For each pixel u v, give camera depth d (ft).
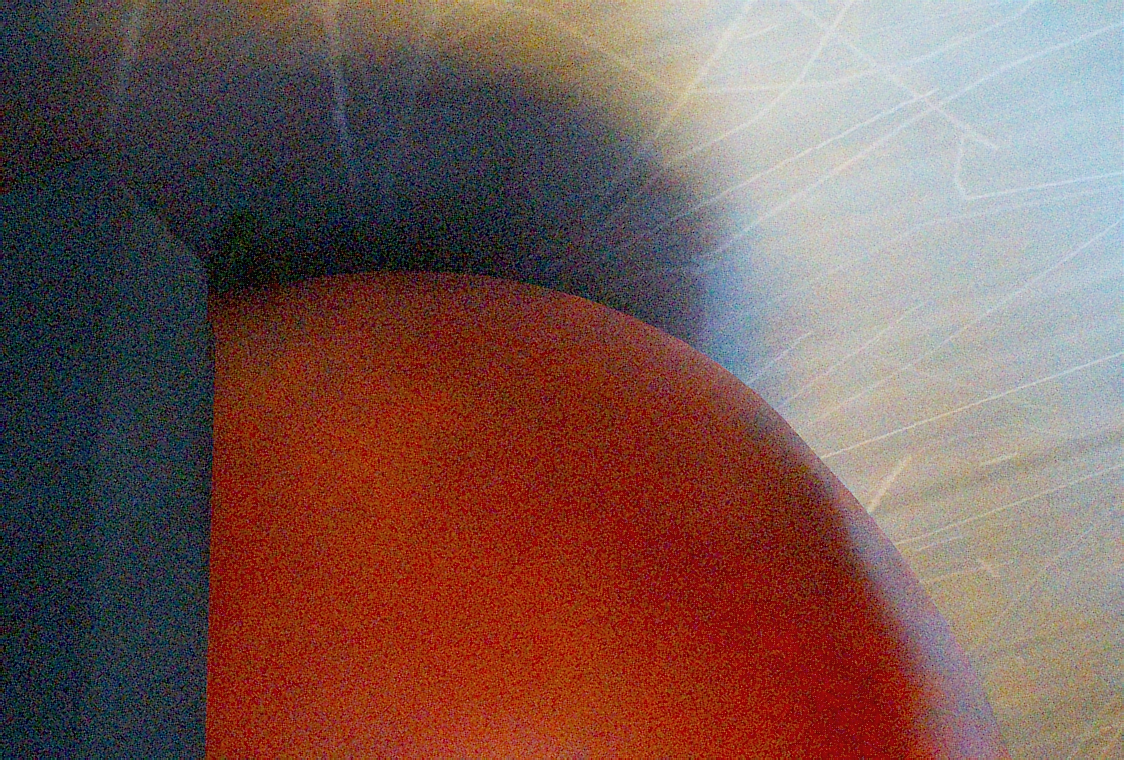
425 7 0.390
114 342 0.324
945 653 0.407
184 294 0.344
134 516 0.309
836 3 0.412
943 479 0.524
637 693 0.350
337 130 0.405
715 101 0.422
